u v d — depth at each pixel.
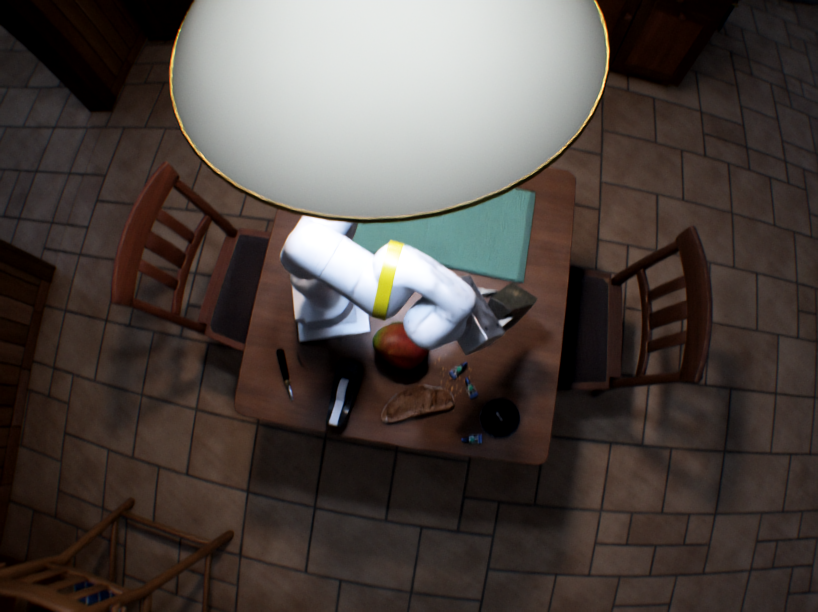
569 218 1.377
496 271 1.329
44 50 1.709
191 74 0.353
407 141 0.333
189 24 0.364
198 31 0.343
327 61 0.302
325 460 1.928
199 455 1.907
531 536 1.886
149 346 1.996
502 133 0.349
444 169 0.349
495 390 1.270
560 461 1.955
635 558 1.868
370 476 1.921
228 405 1.958
